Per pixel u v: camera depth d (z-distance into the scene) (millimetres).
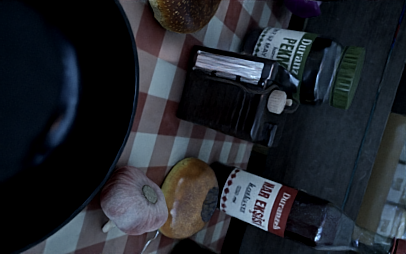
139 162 304
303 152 565
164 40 288
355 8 552
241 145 528
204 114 319
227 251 1243
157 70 290
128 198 246
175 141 349
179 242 424
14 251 137
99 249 287
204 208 353
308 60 384
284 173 575
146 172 318
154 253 375
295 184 566
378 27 535
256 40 415
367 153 521
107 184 253
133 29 252
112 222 272
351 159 534
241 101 304
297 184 564
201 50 322
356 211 520
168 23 260
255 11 436
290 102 355
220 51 315
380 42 532
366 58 538
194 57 324
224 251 1235
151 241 362
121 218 247
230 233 1444
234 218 1292
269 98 301
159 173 339
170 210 338
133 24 250
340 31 558
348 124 540
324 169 549
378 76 529
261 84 291
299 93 397
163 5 244
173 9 247
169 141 339
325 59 379
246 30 428
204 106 320
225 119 310
